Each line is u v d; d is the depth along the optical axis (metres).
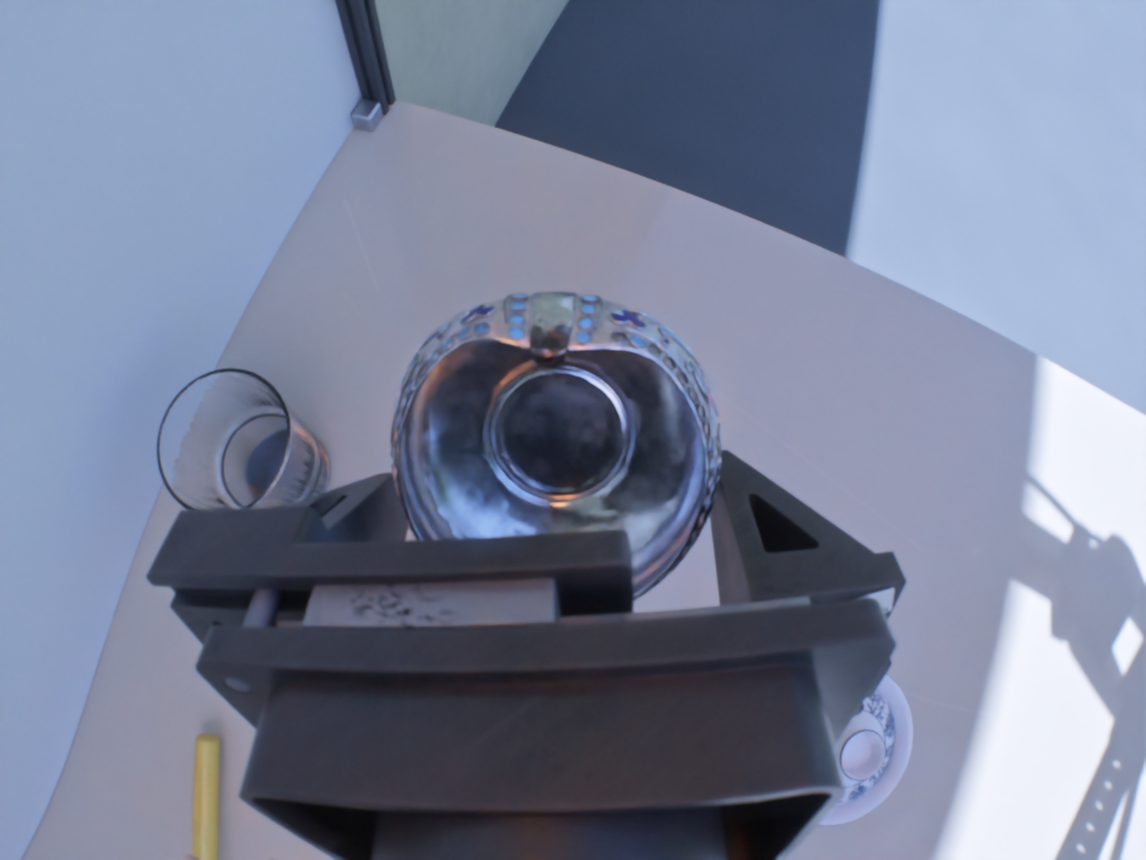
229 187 0.340
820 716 0.074
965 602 0.403
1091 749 0.380
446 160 0.456
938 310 0.461
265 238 0.404
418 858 0.068
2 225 0.192
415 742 0.075
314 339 0.413
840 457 0.423
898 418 0.434
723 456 0.146
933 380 0.445
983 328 0.462
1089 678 0.395
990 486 0.427
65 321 0.246
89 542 0.311
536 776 0.071
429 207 0.445
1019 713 0.385
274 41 0.314
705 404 0.130
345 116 0.438
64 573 0.293
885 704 0.322
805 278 0.456
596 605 0.098
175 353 0.349
